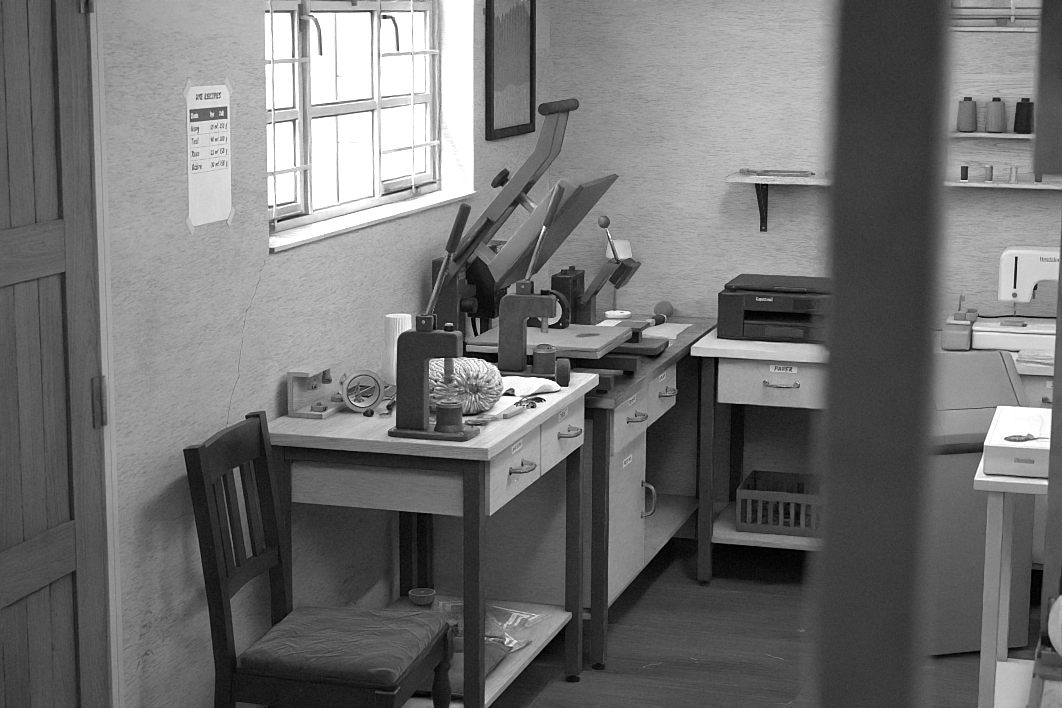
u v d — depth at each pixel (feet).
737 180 21.168
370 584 17.791
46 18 12.064
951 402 18.343
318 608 14.668
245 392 15.017
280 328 15.574
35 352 12.157
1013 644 18.729
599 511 17.916
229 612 13.693
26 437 12.112
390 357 16.850
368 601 17.767
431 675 15.595
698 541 20.746
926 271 1.716
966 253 21.315
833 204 1.730
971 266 21.323
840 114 1.715
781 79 21.575
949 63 1.736
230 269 14.645
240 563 14.157
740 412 22.076
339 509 16.976
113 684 13.244
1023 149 20.916
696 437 22.527
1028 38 20.762
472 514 14.789
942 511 18.259
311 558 16.441
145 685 13.716
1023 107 20.631
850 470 1.765
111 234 12.902
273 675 13.594
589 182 17.716
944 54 1.687
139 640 13.593
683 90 21.905
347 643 13.851
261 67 14.967
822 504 1.777
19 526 12.092
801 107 21.563
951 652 18.545
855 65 1.704
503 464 15.164
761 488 22.407
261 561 14.452
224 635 13.630
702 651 18.722
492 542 18.447
